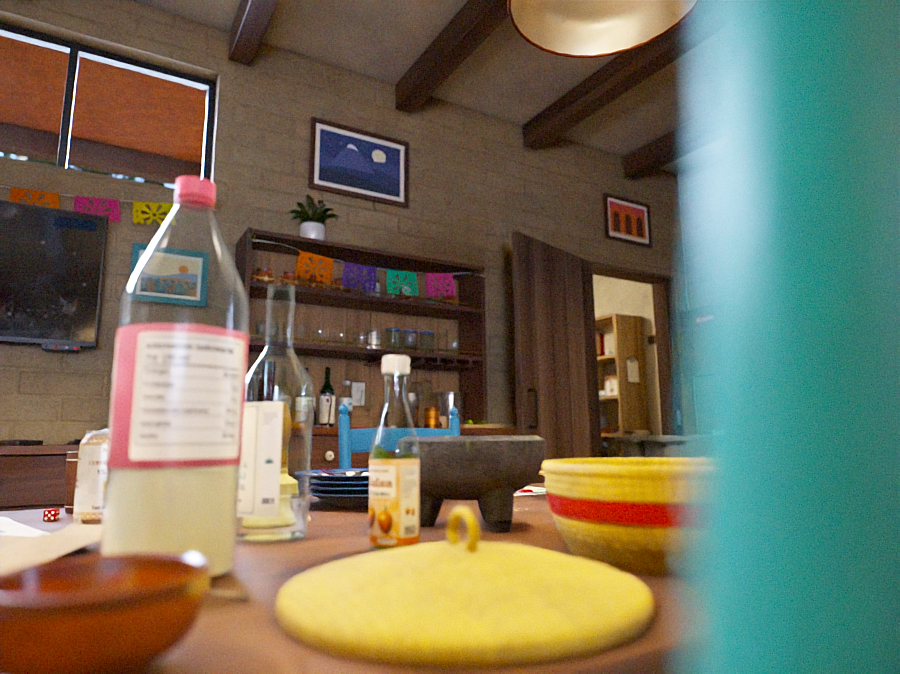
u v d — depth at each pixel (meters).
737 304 0.058
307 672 0.282
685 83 3.510
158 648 0.263
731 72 0.061
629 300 5.838
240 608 0.390
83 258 2.479
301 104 3.173
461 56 2.991
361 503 0.959
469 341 3.326
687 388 4.387
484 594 0.328
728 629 0.056
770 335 0.054
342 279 2.944
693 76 3.443
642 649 0.309
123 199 2.666
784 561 0.052
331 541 0.647
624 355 5.481
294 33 3.052
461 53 2.968
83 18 2.697
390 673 0.279
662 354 4.493
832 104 0.052
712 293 0.062
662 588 0.433
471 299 3.344
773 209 0.055
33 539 0.575
